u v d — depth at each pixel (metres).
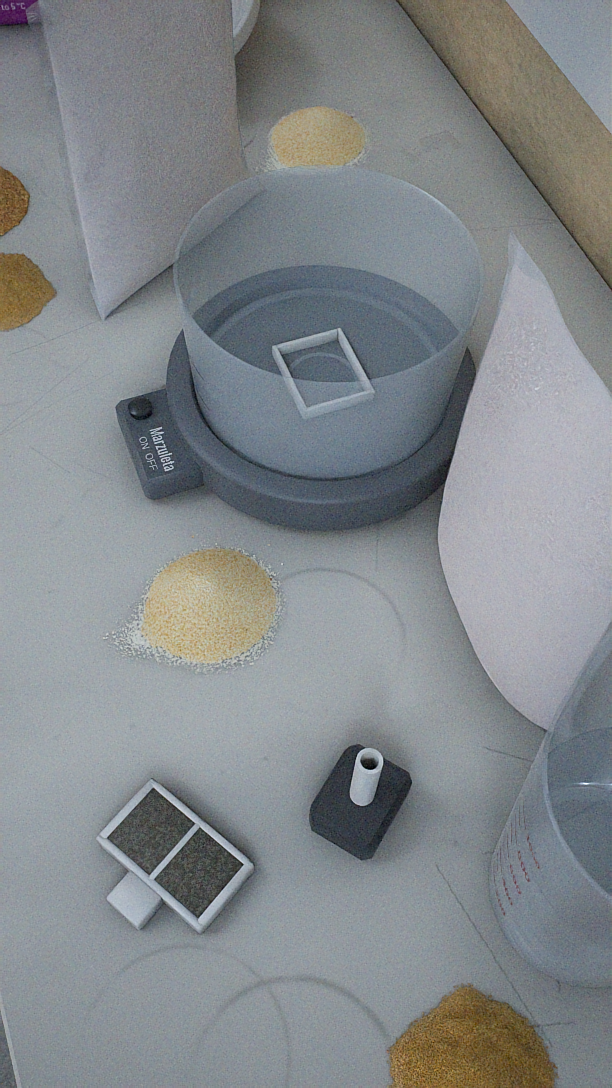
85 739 0.567
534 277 0.764
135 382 0.701
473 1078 0.469
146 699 0.580
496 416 0.487
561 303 0.751
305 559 0.631
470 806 0.553
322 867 0.534
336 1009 0.498
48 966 0.505
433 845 0.541
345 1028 0.494
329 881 0.530
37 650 0.594
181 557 0.629
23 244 0.768
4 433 0.675
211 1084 0.480
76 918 0.517
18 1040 0.487
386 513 0.633
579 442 0.431
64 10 0.567
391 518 0.648
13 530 0.636
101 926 0.516
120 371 0.706
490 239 0.784
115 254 0.707
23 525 0.638
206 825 0.532
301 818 0.547
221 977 0.505
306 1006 0.499
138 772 0.558
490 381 0.496
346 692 0.586
